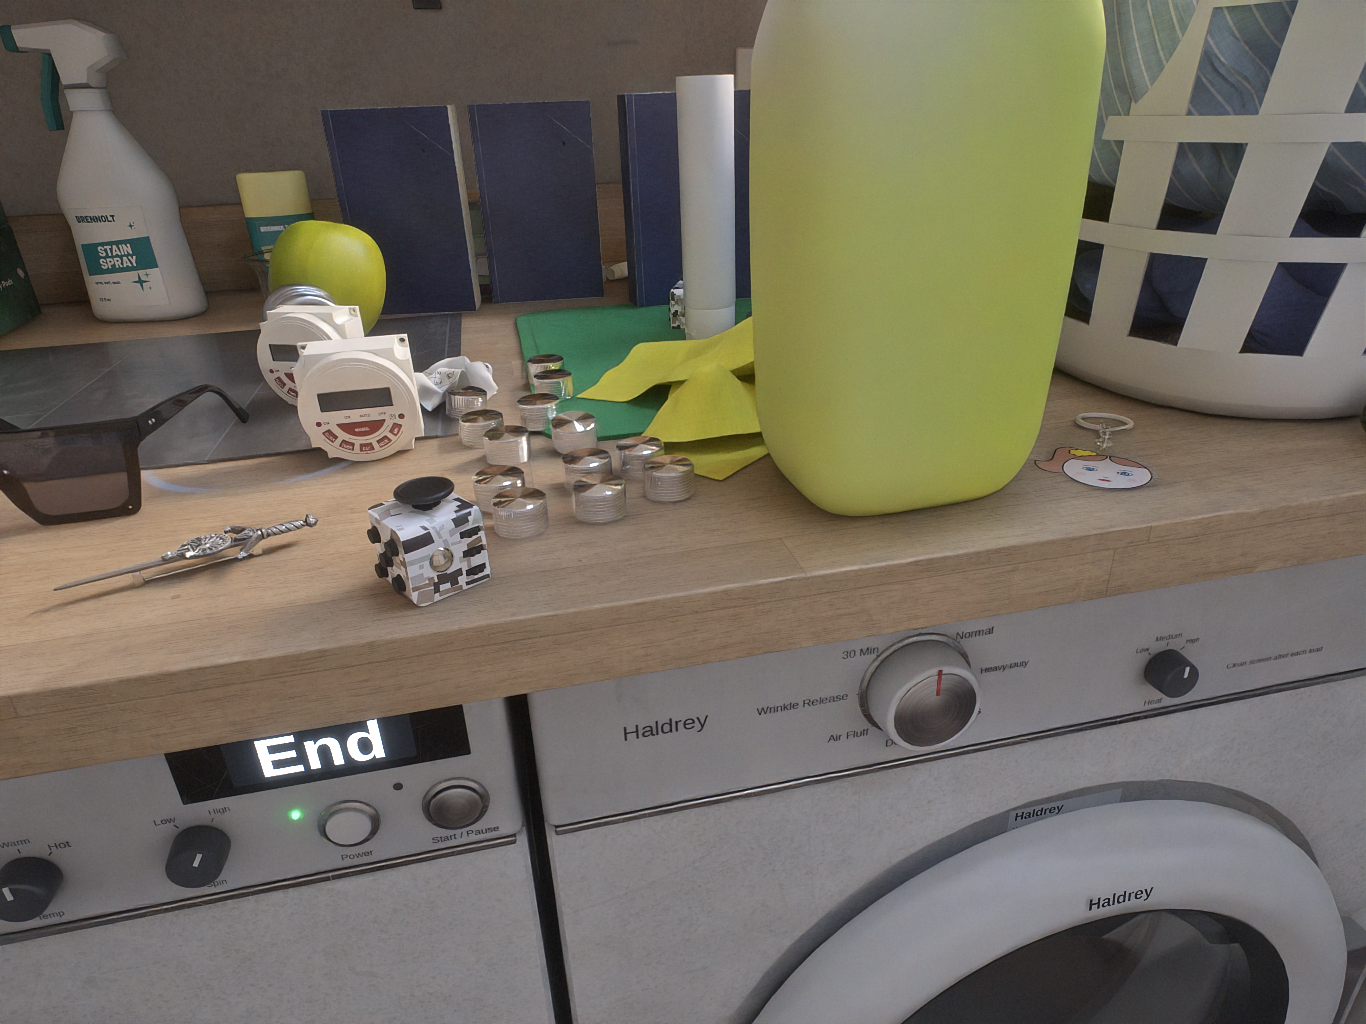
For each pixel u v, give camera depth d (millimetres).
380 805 437
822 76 308
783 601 352
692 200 614
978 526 383
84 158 765
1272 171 416
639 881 509
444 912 484
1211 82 425
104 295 813
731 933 546
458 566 342
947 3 296
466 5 911
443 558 333
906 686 452
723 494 423
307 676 318
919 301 337
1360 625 551
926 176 317
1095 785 566
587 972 531
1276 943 618
